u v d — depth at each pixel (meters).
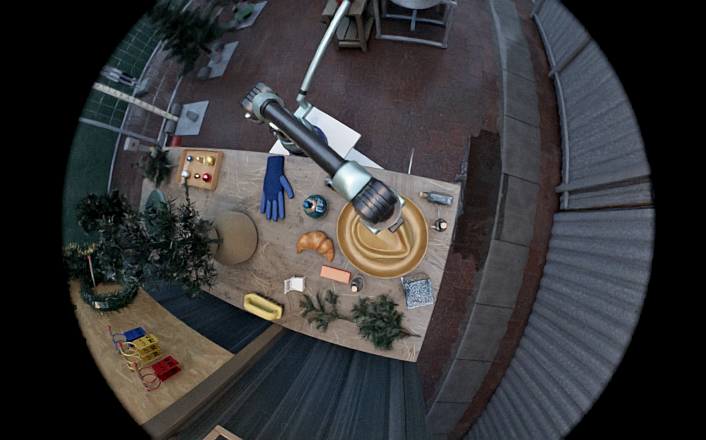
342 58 1.549
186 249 0.498
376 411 0.603
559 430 0.404
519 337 1.319
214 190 0.756
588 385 0.433
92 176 1.536
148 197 0.831
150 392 0.220
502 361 1.336
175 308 0.845
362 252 0.551
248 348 0.531
